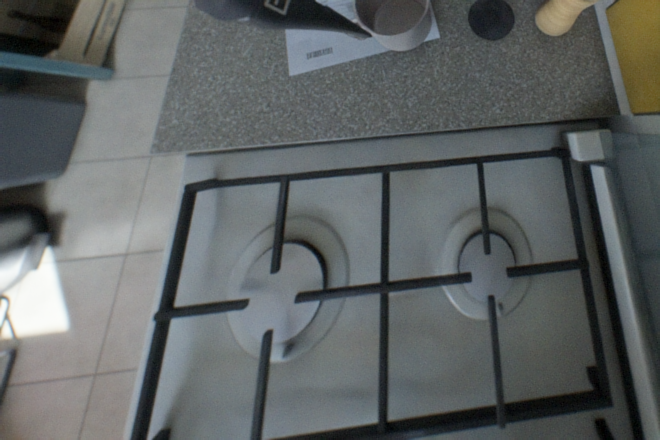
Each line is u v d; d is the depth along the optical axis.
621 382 0.322
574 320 0.338
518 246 0.354
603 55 0.408
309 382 0.310
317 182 0.373
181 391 0.303
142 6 1.327
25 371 0.914
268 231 0.349
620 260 0.303
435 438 0.300
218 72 0.376
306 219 0.356
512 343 0.328
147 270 1.011
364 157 0.385
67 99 1.121
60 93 1.188
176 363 0.310
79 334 0.948
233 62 0.381
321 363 0.315
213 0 0.182
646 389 0.272
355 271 0.344
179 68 0.375
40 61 1.007
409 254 0.352
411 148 0.391
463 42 0.405
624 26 0.372
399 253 0.352
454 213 0.368
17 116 0.979
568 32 0.417
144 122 1.167
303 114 0.364
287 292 0.321
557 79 0.393
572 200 0.348
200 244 0.345
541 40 0.411
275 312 0.315
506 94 0.384
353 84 0.379
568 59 0.404
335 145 0.388
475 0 0.427
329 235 0.351
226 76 0.375
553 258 0.357
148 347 0.313
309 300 0.302
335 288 0.311
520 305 0.340
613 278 0.318
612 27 0.399
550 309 0.340
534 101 0.382
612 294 0.336
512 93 0.384
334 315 0.326
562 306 0.342
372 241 0.354
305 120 0.361
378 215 0.364
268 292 0.320
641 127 0.350
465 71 0.391
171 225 0.350
